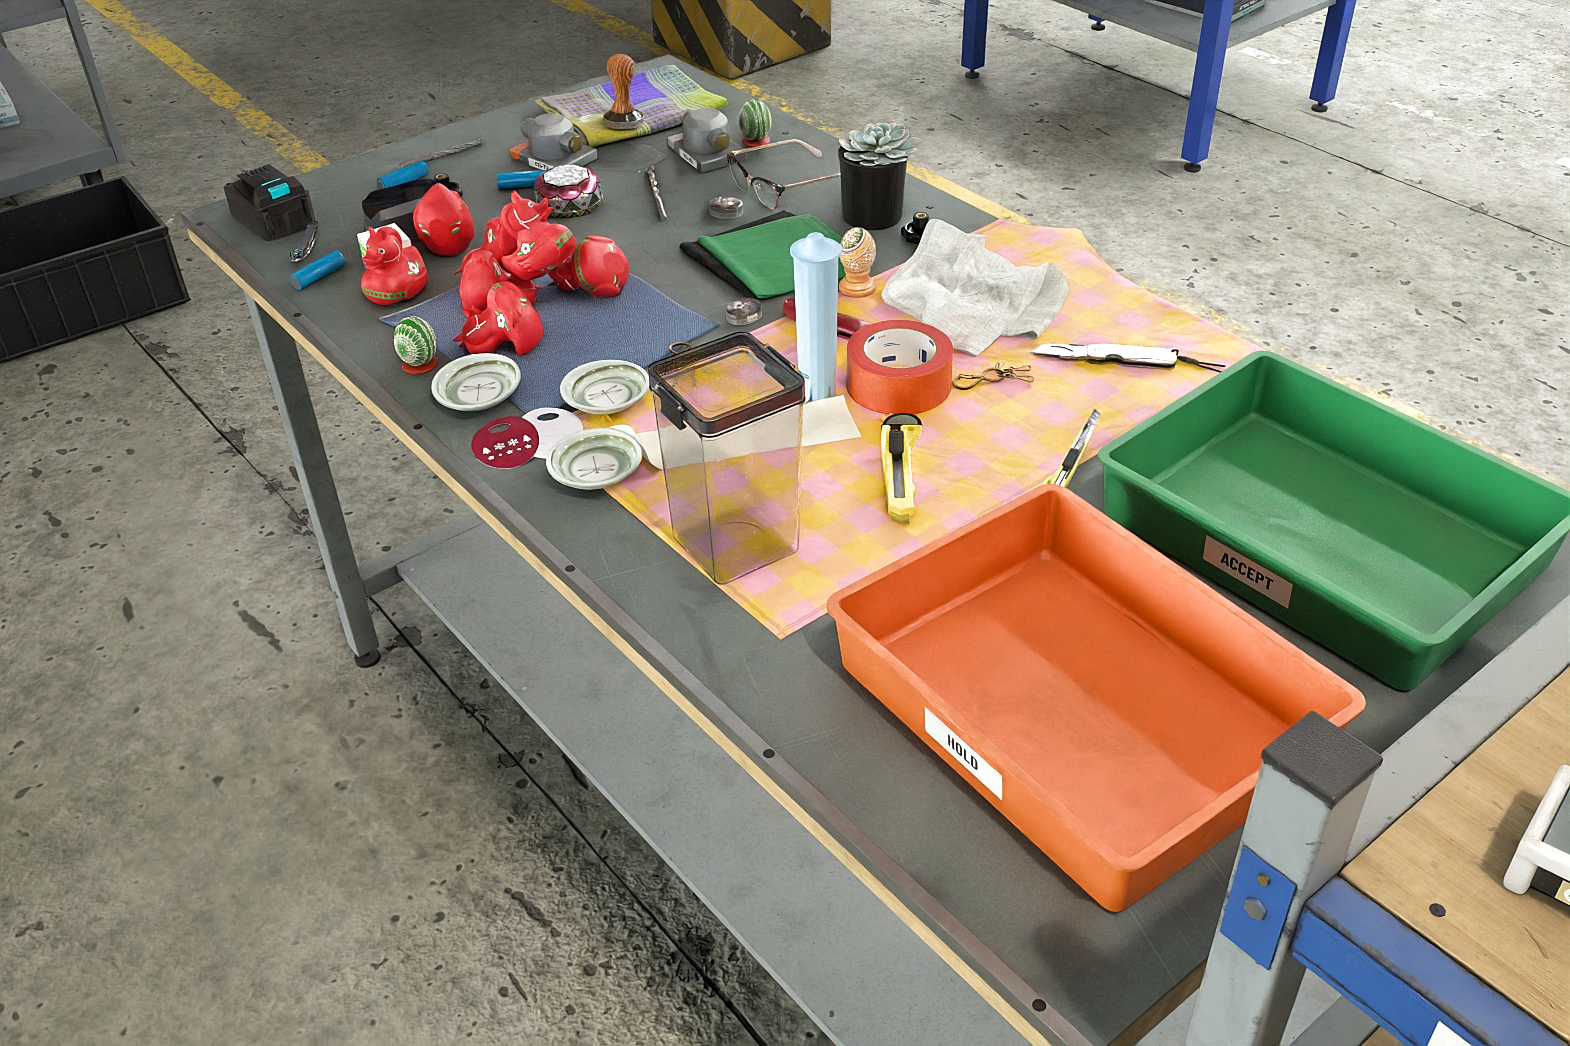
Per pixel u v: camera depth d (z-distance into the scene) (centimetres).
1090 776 116.5
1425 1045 71.9
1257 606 131.5
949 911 107.6
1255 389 151.9
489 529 246.2
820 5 439.4
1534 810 78.6
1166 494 132.7
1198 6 376.3
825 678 126.2
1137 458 141.7
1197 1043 87.0
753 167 201.9
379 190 188.5
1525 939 72.5
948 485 146.2
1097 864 104.5
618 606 133.7
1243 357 162.7
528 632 226.7
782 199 194.5
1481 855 76.4
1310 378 146.9
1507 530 136.8
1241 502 142.5
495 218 176.6
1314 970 76.0
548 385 161.6
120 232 353.5
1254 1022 81.6
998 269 178.0
